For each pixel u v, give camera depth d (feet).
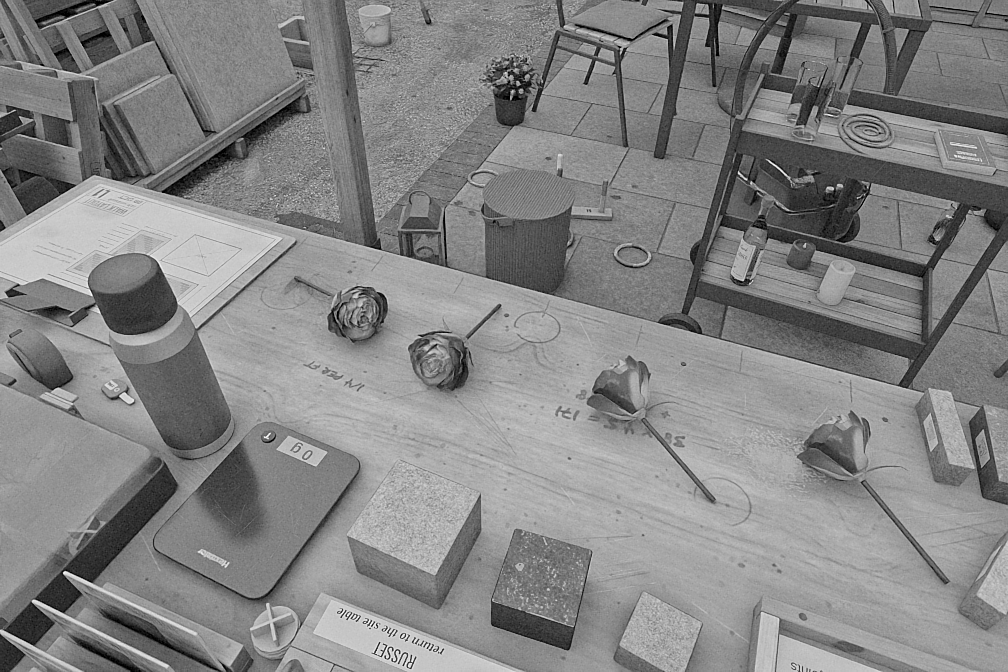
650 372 3.120
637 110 11.450
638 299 7.803
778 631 2.146
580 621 2.267
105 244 3.736
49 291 3.386
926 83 12.481
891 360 7.135
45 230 3.824
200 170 9.783
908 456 2.792
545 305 3.455
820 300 6.600
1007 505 2.627
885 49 6.621
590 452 2.780
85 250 3.692
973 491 2.671
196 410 2.553
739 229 7.512
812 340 7.342
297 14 14.692
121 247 3.718
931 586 2.378
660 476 2.699
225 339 3.234
